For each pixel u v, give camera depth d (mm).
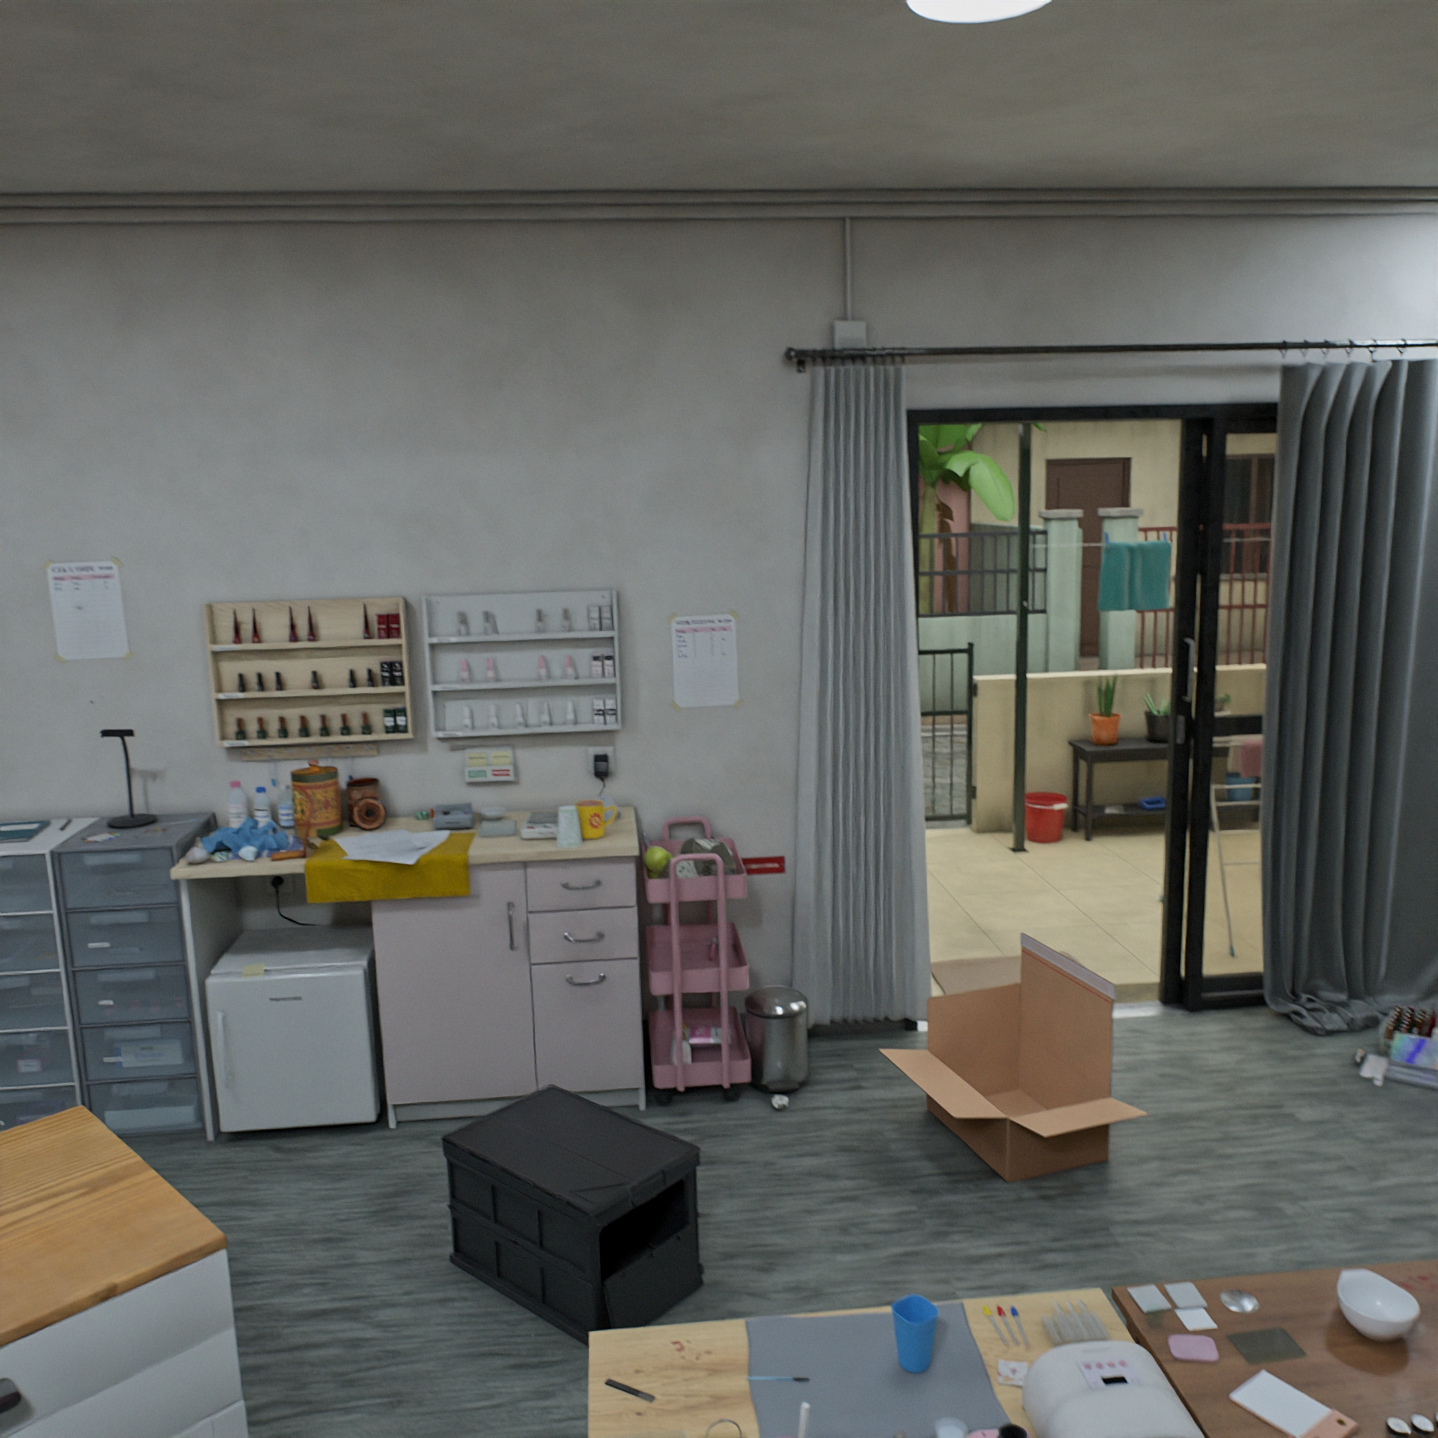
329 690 3911
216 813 4008
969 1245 3111
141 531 3835
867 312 3928
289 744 3992
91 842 3657
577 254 3815
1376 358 4111
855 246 3890
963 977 4809
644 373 3896
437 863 3596
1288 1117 3695
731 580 4035
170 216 3669
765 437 3966
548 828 3739
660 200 3764
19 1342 1667
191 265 3716
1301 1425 1872
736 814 4174
